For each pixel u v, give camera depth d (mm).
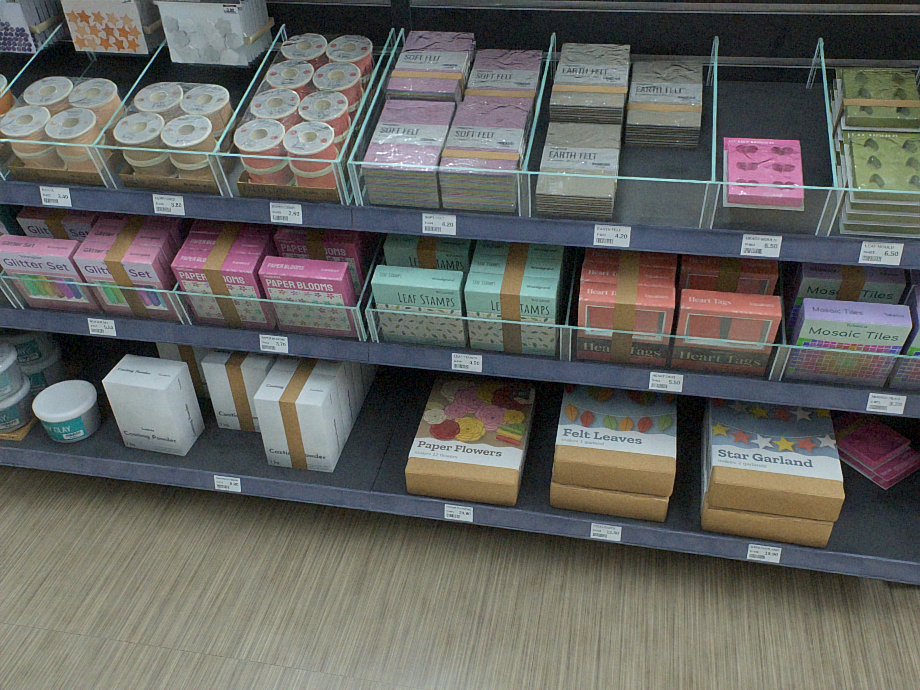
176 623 1439
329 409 1436
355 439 1548
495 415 1500
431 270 1260
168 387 1450
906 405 1218
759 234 1109
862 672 1330
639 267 1230
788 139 1225
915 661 1342
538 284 1225
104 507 1649
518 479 1407
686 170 1203
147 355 1766
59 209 1411
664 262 1232
